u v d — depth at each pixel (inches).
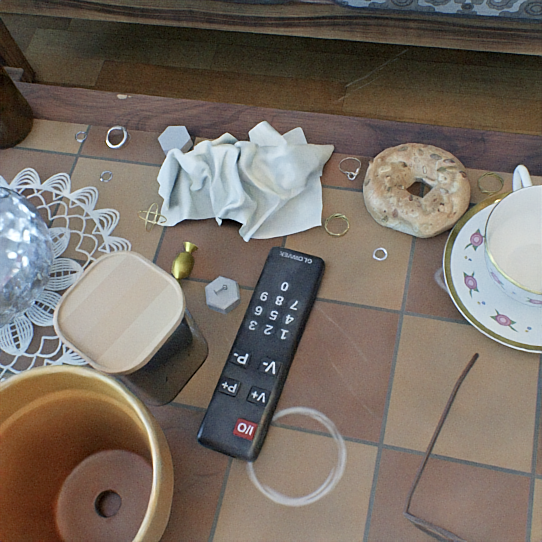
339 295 23.00
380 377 21.66
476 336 21.83
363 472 20.52
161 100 27.53
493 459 20.22
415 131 25.40
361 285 23.06
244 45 54.52
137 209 25.44
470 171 24.36
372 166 23.75
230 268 23.94
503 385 21.08
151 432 16.58
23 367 23.34
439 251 23.22
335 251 23.71
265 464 20.98
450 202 22.77
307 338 22.51
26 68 54.72
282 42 54.16
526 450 20.21
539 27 38.23
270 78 52.79
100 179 26.23
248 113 26.71
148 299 19.38
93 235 25.21
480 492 19.89
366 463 20.62
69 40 57.14
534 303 20.29
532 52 39.94
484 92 49.78
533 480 19.84
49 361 23.25
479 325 21.27
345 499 20.27
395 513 19.93
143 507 20.44
